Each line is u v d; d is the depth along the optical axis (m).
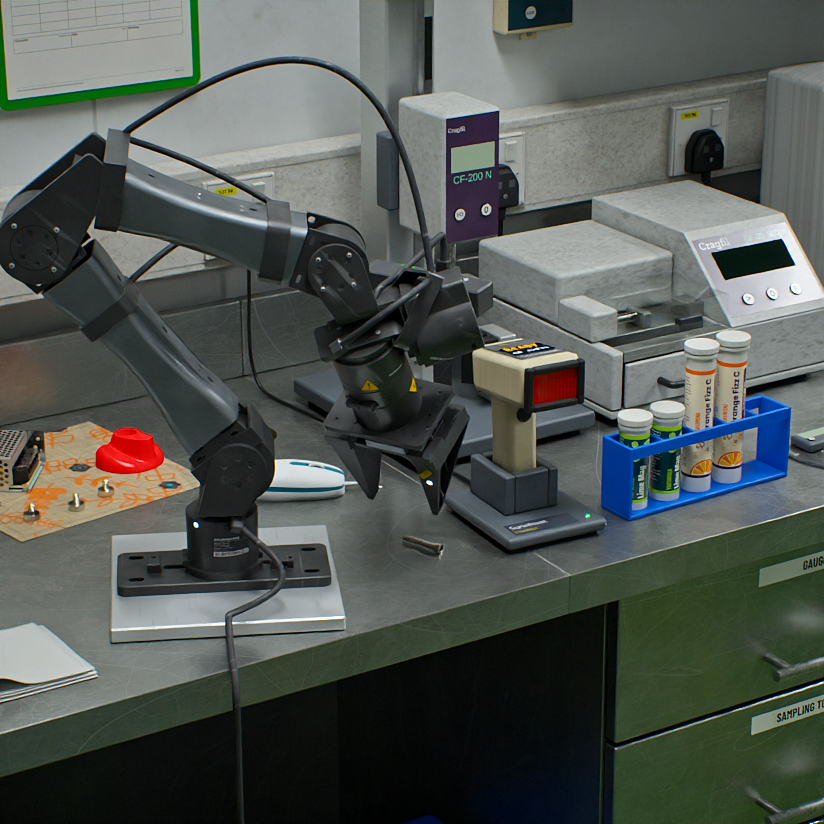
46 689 1.968
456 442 2.164
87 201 1.972
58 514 2.307
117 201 1.973
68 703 1.948
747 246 2.629
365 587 2.153
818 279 2.647
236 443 2.067
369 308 2.028
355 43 2.650
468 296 2.045
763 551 2.304
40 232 1.979
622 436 2.283
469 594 2.140
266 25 2.582
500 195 2.726
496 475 2.264
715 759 2.396
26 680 1.962
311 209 2.632
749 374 2.601
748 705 2.400
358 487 2.372
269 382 2.655
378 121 2.485
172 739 2.691
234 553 2.108
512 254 2.618
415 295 2.041
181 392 2.046
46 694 1.963
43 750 1.929
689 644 2.325
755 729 2.413
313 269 2.012
